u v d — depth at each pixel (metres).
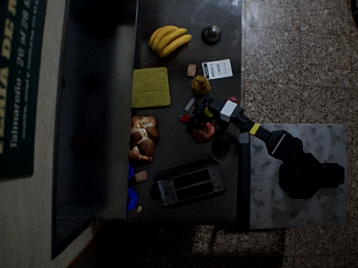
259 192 1.739
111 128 1.603
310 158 1.745
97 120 1.602
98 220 1.687
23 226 0.803
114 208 1.589
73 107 1.601
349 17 2.759
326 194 1.749
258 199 1.738
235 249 2.655
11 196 0.734
